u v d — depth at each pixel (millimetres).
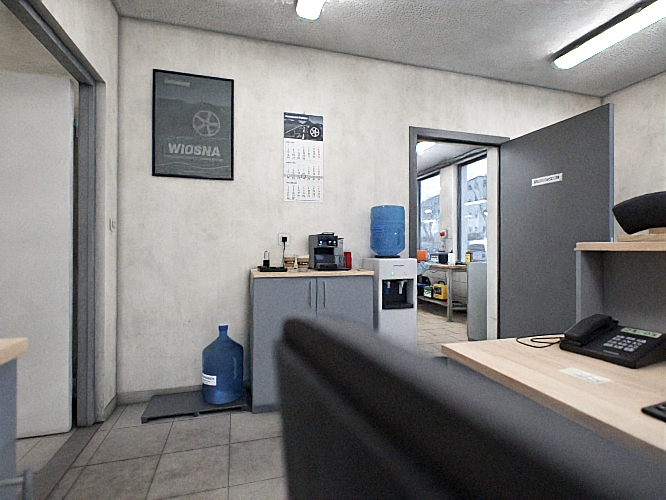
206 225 2391
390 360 128
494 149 3259
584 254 1214
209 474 1552
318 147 2613
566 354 969
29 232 1844
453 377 113
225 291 2425
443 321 4796
